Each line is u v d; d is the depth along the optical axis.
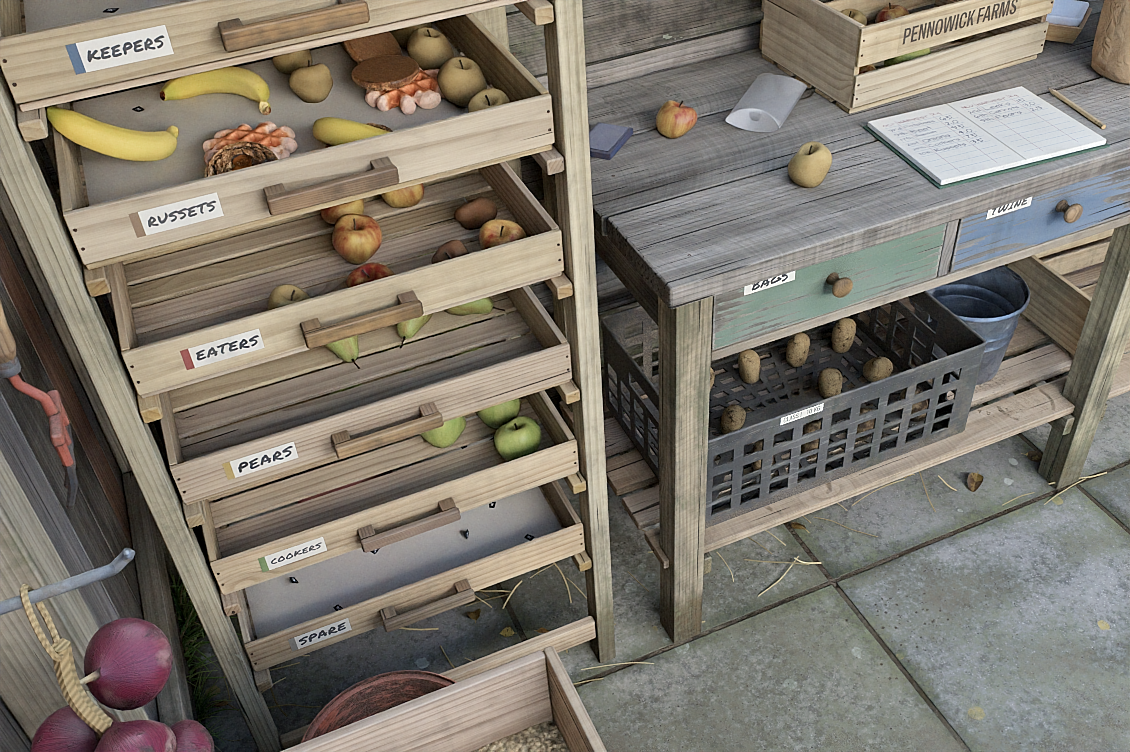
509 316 1.704
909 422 2.123
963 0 1.743
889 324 2.238
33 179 1.091
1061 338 2.258
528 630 2.080
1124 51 1.759
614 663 2.011
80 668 0.910
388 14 1.152
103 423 1.876
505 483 1.647
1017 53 1.859
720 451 1.840
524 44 1.854
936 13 1.729
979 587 2.091
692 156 1.711
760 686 1.953
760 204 1.590
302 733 1.794
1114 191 1.766
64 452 1.105
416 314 1.354
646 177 1.670
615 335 2.130
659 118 1.750
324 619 1.665
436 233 1.549
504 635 2.063
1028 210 1.708
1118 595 2.057
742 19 1.998
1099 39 1.800
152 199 1.168
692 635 2.039
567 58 1.248
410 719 1.251
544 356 1.526
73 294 1.179
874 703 1.913
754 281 1.497
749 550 2.197
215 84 1.475
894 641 2.009
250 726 1.719
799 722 1.894
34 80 1.052
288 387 1.604
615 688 1.969
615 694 1.959
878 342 2.297
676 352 1.577
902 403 1.966
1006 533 2.188
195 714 1.916
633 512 1.995
